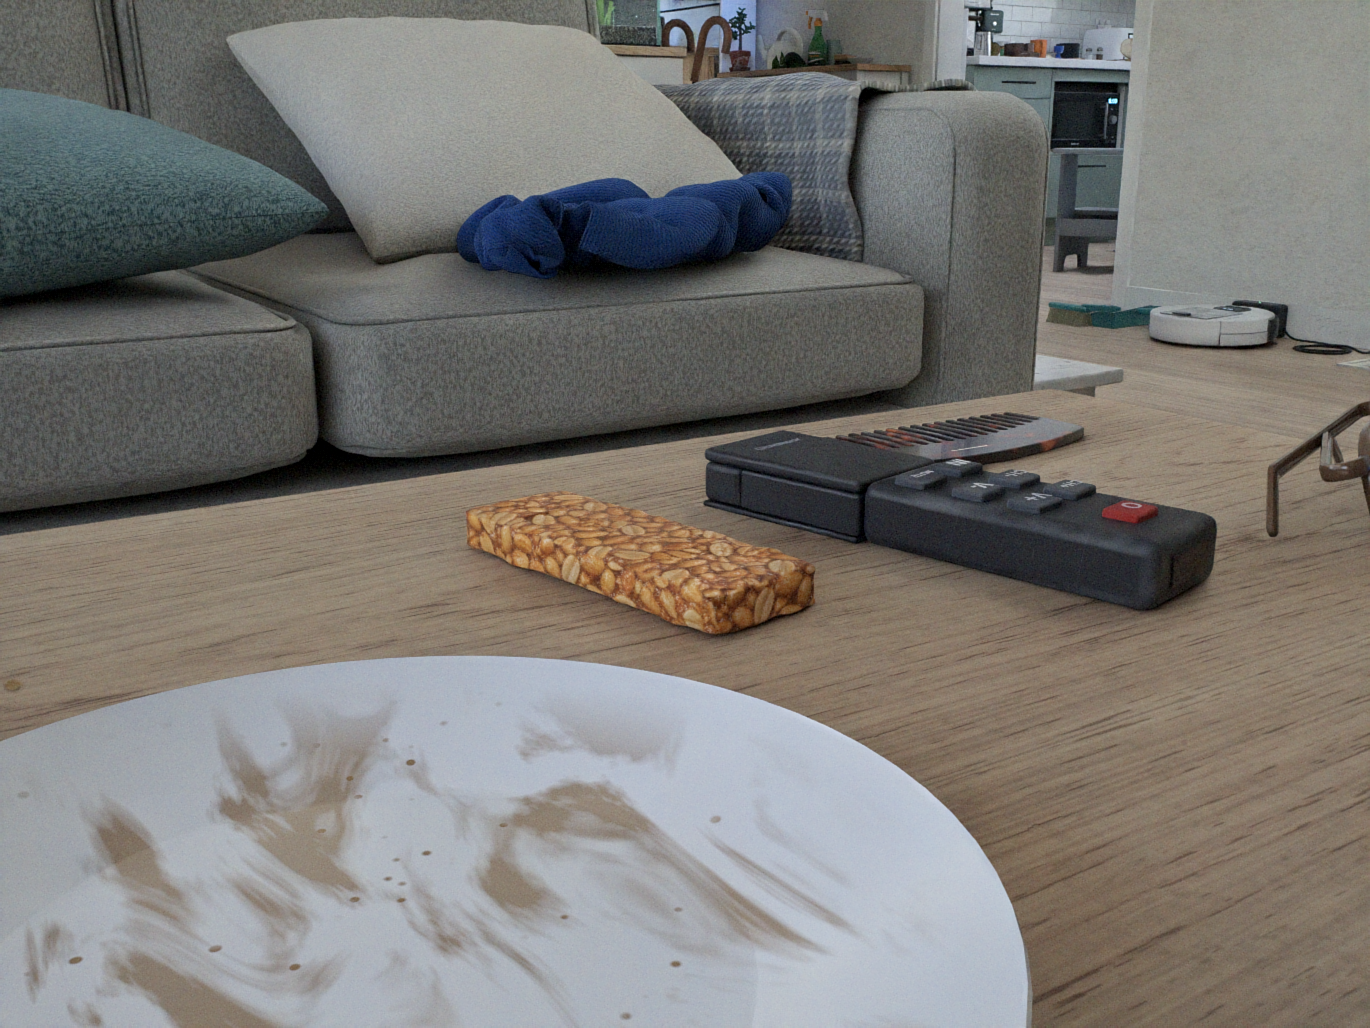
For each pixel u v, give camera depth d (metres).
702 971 0.213
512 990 0.208
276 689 0.295
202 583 0.414
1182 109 4.006
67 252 0.885
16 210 0.857
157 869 0.243
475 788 0.273
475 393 1.030
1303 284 3.759
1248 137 3.837
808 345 1.194
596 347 1.078
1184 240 4.065
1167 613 0.388
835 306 1.201
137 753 0.272
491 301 1.048
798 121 1.411
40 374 0.868
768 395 1.185
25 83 1.330
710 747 0.275
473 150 1.244
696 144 1.382
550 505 0.446
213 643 0.365
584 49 1.483
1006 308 1.329
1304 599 0.400
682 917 0.228
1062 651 0.360
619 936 0.222
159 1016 0.202
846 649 0.361
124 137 0.942
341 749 0.281
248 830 0.256
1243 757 0.299
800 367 1.195
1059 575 0.402
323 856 0.247
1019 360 1.356
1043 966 0.224
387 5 1.520
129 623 0.380
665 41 3.765
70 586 0.411
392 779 0.275
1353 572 0.424
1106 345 3.682
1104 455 0.578
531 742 0.284
